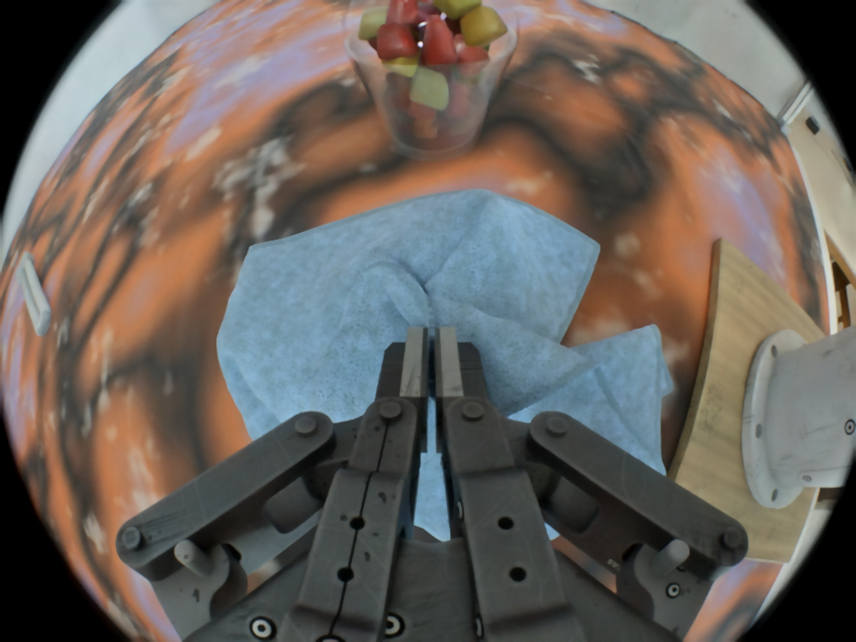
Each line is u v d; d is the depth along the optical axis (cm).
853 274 34.4
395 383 8.9
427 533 13.6
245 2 37.8
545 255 17.1
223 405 15.6
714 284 16.5
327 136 21.1
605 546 5.4
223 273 18.0
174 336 16.8
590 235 18.1
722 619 9.4
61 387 15.6
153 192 20.8
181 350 16.5
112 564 11.2
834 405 6.7
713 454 12.8
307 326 14.6
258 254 17.4
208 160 21.3
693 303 16.7
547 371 11.4
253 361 13.9
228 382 14.9
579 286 16.9
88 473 13.5
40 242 21.4
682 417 14.7
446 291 12.8
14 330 17.5
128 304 17.6
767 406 12.2
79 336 17.0
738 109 24.7
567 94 22.4
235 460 5.6
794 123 53.2
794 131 50.8
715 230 18.4
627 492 5.0
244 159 20.9
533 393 11.2
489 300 12.8
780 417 10.8
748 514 11.2
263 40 28.4
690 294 16.9
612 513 5.1
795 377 10.5
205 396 15.7
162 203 20.3
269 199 19.5
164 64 31.5
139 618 9.8
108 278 18.4
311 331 14.4
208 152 21.6
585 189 19.2
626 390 14.8
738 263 16.2
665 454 14.2
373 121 21.3
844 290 66.7
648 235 18.2
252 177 20.2
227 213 19.4
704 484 12.3
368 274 12.8
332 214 18.9
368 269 12.8
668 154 20.6
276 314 15.4
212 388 15.8
